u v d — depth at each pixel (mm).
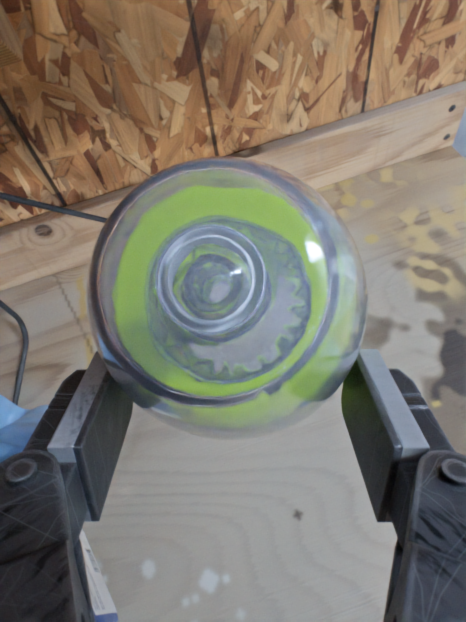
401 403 92
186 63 453
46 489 73
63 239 563
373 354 109
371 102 560
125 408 116
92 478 89
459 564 56
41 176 506
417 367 465
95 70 432
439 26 504
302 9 444
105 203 539
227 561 392
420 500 70
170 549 403
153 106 479
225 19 430
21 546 64
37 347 545
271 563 386
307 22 456
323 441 437
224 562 391
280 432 447
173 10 410
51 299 584
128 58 432
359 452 105
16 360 539
